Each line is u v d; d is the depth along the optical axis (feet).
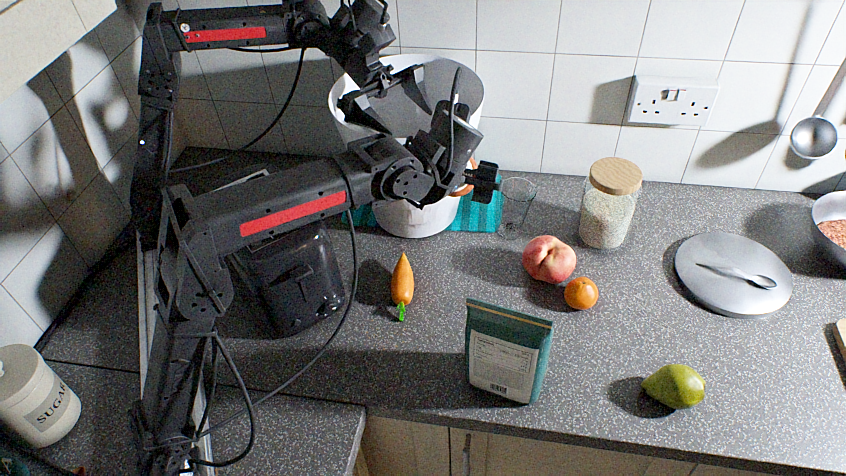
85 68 3.551
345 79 3.553
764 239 3.693
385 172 2.141
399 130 3.968
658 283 3.484
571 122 3.901
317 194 2.035
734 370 3.053
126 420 3.014
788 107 3.555
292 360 3.223
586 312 3.359
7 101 3.042
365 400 3.030
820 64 3.335
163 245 1.995
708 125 3.738
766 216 3.836
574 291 3.287
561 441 2.922
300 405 3.028
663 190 4.061
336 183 2.061
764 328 3.226
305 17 2.962
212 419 2.995
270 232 2.035
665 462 3.059
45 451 2.915
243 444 2.892
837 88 3.417
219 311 2.029
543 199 4.054
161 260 2.033
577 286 3.285
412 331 3.322
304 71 3.985
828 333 3.184
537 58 3.615
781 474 2.768
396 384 3.088
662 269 3.559
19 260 3.210
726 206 3.919
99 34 3.638
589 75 3.635
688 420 2.871
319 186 2.032
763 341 3.168
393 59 3.685
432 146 2.281
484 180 2.713
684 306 3.356
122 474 2.813
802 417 2.855
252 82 4.128
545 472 3.454
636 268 3.574
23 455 2.905
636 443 2.806
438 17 3.538
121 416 3.031
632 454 3.061
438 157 2.287
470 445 3.326
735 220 3.823
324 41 3.049
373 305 3.467
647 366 3.093
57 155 3.402
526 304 3.420
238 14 2.934
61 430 2.933
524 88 3.781
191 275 1.867
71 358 3.302
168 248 2.018
